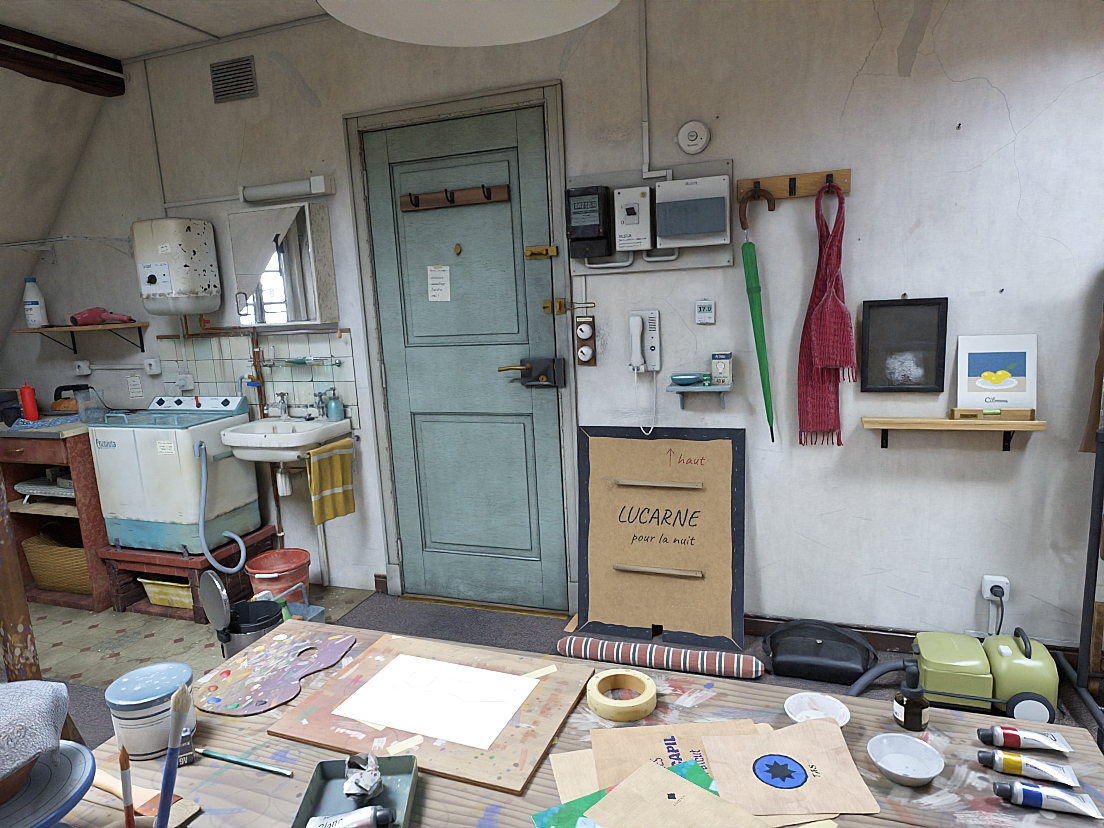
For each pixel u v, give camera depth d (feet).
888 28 7.349
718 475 8.708
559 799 2.849
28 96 10.188
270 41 9.893
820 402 8.157
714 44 7.946
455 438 10.046
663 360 8.797
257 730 3.421
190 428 9.829
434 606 10.366
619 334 8.930
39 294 11.657
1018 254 7.316
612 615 9.214
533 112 8.794
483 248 9.372
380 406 10.315
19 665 3.445
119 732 3.228
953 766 2.910
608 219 8.563
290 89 9.922
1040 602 7.834
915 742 2.965
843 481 8.320
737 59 7.892
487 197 9.070
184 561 10.042
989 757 2.866
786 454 8.489
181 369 11.524
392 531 10.648
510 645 9.110
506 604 10.261
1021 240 7.285
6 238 11.494
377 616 10.147
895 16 7.309
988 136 7.221
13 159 10.666
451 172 9.333
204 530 9.837
